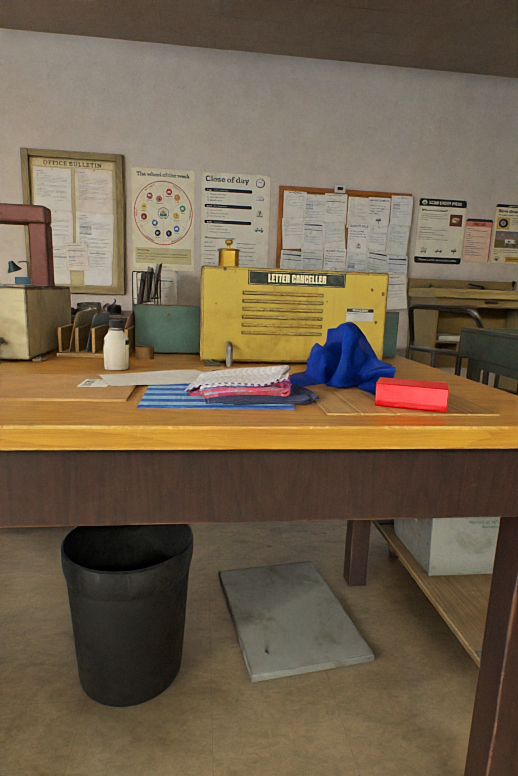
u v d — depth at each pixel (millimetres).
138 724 1116
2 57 4016
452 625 1298
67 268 4376
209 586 1647
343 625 1446
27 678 1235
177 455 686
